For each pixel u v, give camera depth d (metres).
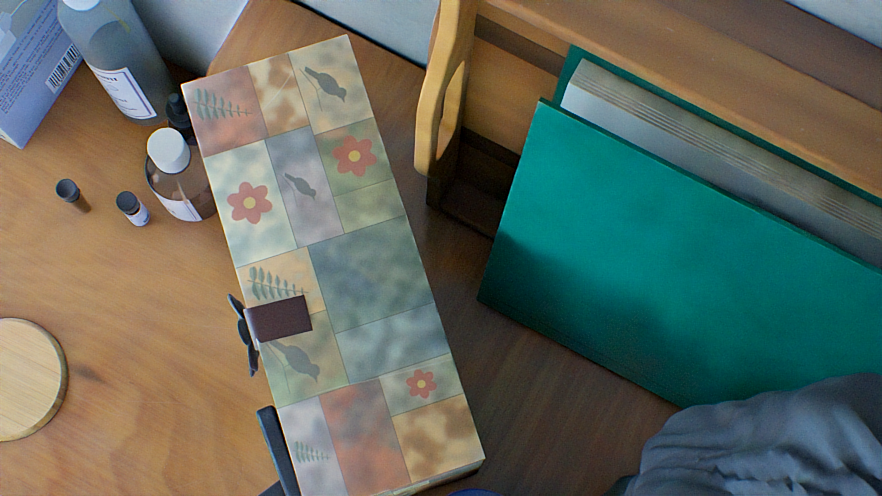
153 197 1.145
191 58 1.138
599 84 0.595
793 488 0.366
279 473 0.915
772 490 0.375
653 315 0.710
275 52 0.854
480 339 0.815
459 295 0.821
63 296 1.126
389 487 0.682
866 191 0.538
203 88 0.727
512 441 0.802
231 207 0.713
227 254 1.134
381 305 0.702
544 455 0.800
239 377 1.112
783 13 0.554
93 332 1.119
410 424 0.689
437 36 0.604
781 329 0.653
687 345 0.722
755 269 0.615
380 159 0.719
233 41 0.855
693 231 0.614
